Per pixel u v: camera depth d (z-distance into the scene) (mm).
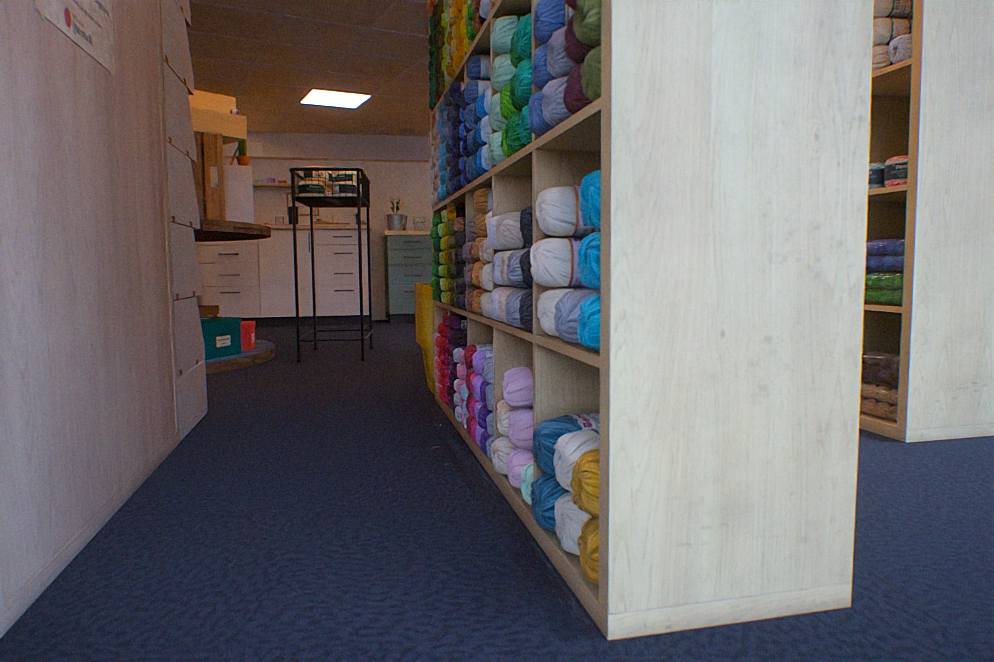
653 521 948
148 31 1826
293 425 2277
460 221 2065
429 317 2714
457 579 1142
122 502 1508
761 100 929
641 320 919
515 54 1348
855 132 964
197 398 2316
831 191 964
